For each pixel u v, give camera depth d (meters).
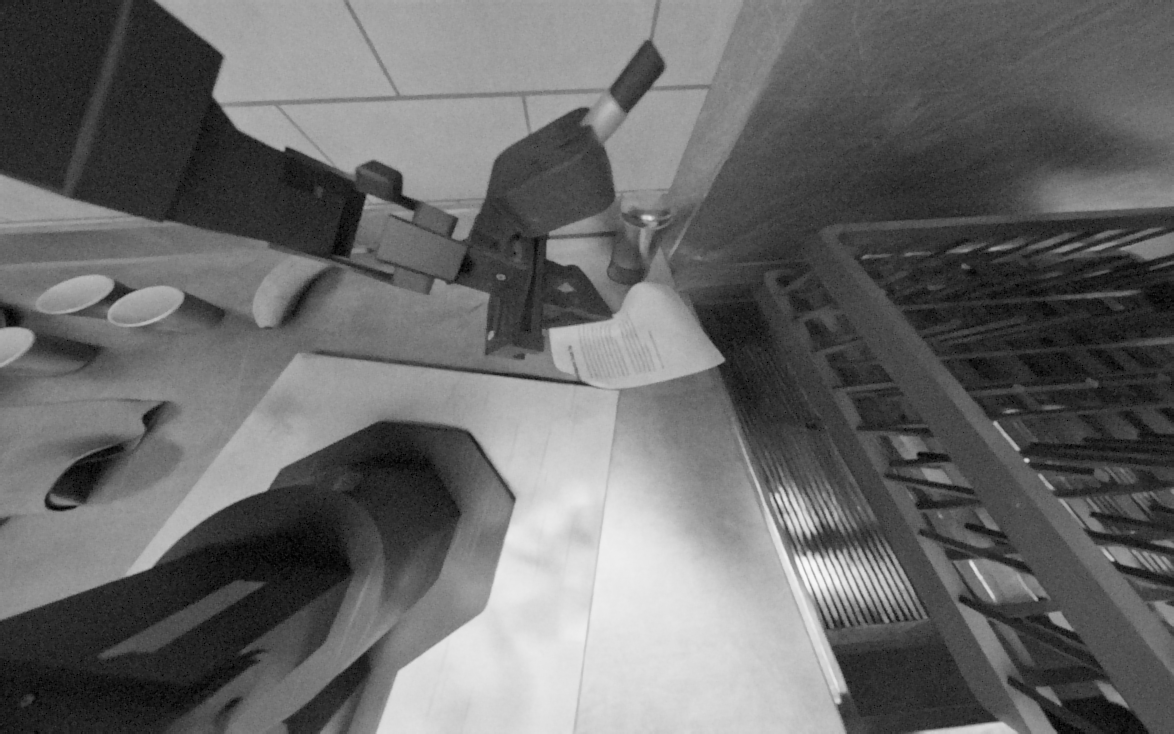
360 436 0.221
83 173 0.061
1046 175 0.256
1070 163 0.244
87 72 0.056
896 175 0.243
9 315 0.311
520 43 0.186
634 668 0.175
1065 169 0.251
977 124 0.201
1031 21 0.146
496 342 0.155
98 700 0.070
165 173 0.070
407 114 0.223
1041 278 0.315
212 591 0.105
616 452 0.238
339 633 0.115
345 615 0.118
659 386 0.267
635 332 0.277
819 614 0.276
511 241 0.143
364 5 0.164
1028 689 0.150
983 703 0.166
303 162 0.097
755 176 0.232
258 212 0.092
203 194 0.079
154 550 0.192
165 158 0.069
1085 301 0.369
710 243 0.322
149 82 0.061
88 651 0.078
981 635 0.166
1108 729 0.152
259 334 0.297
